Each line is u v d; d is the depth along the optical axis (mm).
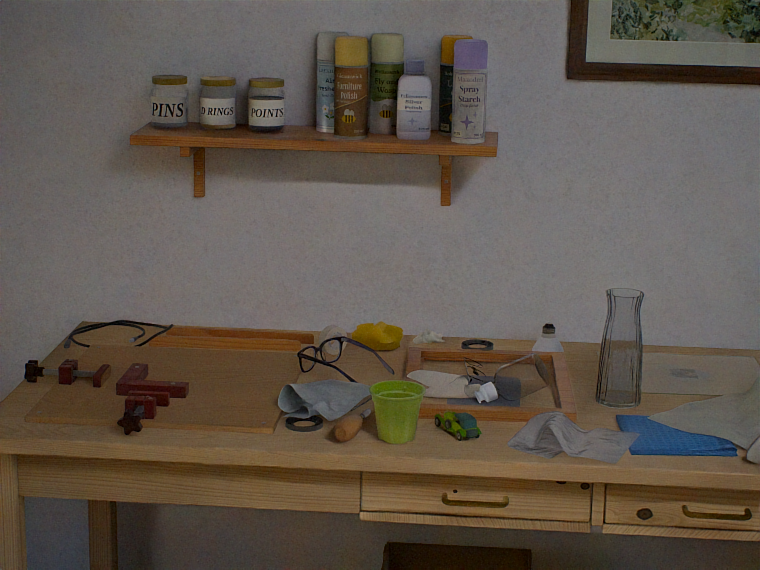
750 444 2584
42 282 3251
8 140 3181
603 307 3159
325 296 3205
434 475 2554
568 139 3080
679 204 3093
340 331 3036
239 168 3153
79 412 2651
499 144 3095
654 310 3152
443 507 2567
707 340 3158
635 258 3128
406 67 2950
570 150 3085
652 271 3132
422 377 2847
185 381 2825
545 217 3123
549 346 3064
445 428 2621
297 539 3346
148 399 2619
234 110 3017
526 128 3082
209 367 2908
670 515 2536
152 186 3178
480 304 3180
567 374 2880
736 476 2468
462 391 2777
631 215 3107
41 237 3226
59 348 3048
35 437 2564
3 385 3316
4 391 3320
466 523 2571
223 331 3121
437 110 3089
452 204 3133
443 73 3001
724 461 2514
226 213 3179
